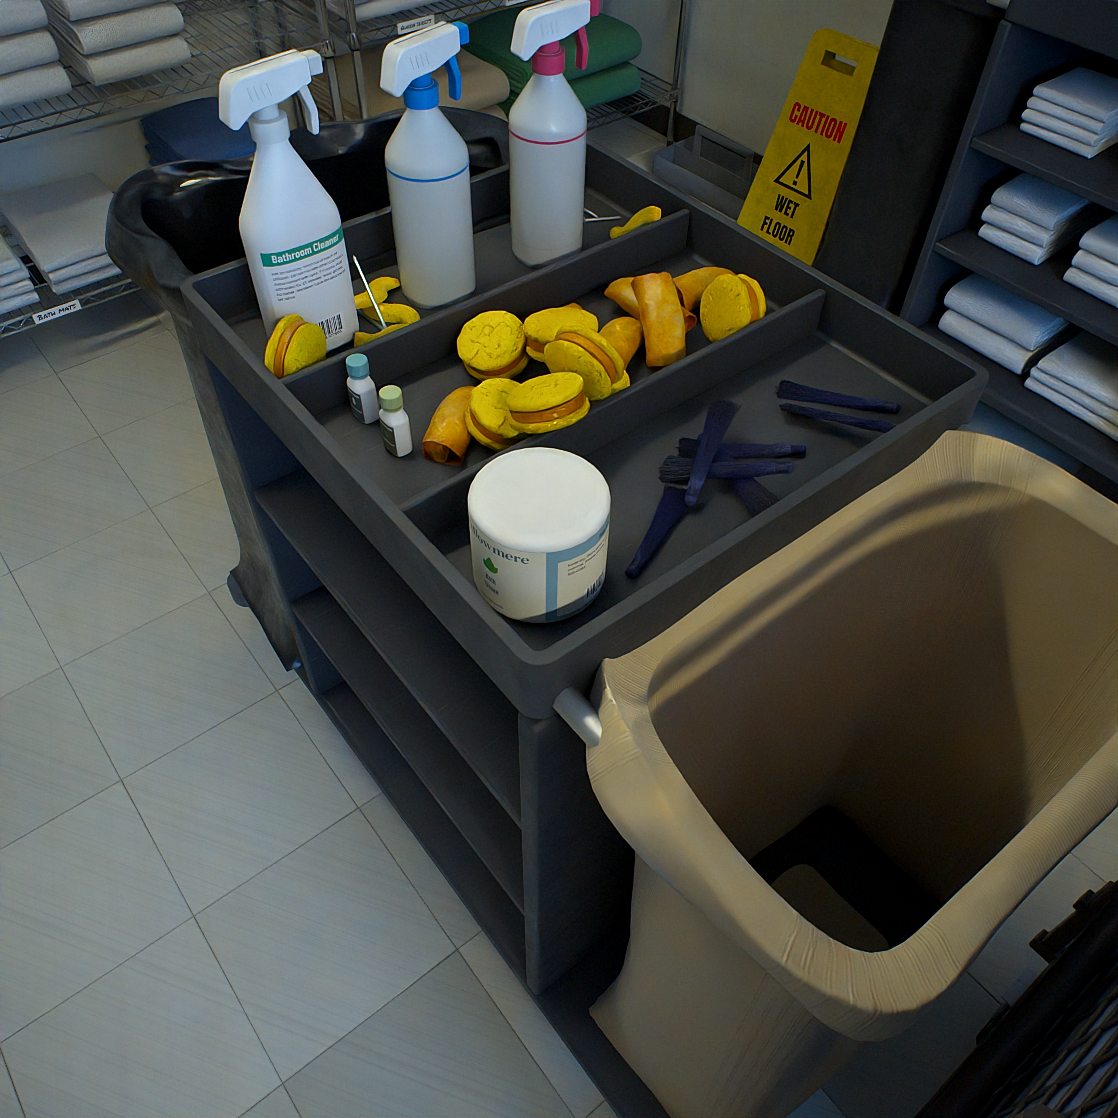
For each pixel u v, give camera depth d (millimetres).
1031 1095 603
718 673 866
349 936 1487
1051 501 861
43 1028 1392
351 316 989
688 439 913
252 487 1181
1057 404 2055
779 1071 847
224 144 2395
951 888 1253
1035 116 1835
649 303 971
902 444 847
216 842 1586
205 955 1464
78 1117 1318
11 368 2416
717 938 733
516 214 1073
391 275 1097
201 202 1226
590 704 704
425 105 904
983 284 2146
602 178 1204
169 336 2515
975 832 1168
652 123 3347
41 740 1709
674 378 912
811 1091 1170
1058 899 1542
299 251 897
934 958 581
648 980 926
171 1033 1390
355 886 1540
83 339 2501
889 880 1354
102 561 1992
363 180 1348
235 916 1505
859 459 812
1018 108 1908
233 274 1000
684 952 807
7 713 1744
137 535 2042
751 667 932
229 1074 1356
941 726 1136
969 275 2181
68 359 2444
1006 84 1821
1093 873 1572
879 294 2243
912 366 954
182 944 1475
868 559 943
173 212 1205
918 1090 1355
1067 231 1974
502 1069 1366
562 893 1028
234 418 1099
